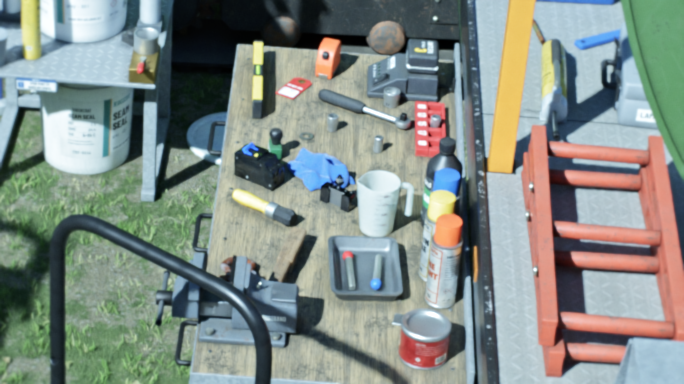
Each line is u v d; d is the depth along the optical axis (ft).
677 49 10.089
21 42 19.014
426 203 14.529
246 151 14.955
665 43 10.072
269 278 13.798
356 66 16.614
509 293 13.049
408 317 13.309
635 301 13.075
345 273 14.112
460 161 14.455
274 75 16.392
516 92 13.932
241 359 13.227
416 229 14.657
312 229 14.561
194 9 21.260
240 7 21.410
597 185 14.074
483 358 12.577
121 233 11.638
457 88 16.092
